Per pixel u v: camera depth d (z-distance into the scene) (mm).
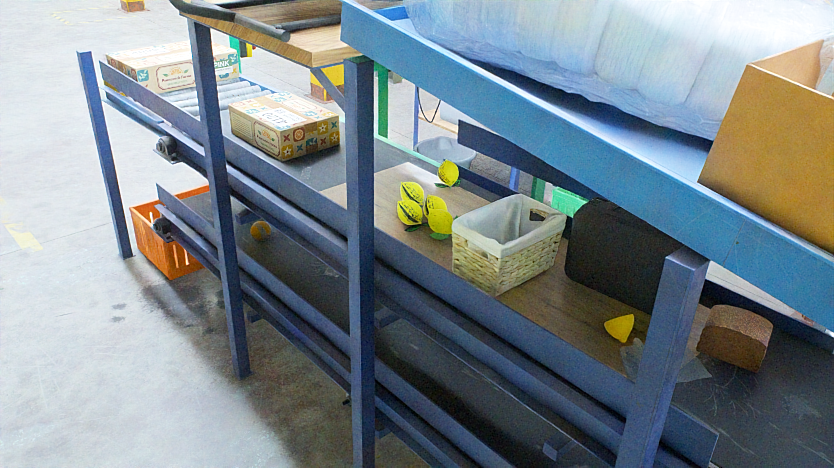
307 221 1870
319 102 5112
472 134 2104
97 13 7369
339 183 2042
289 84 5463
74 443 2203
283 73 5711
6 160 4053
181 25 7025
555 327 1461
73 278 3011
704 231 957
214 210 2166
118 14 7359
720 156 931
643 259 1470
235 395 2414
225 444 2219
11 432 2235
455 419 1681
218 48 2917
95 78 2767
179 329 2725
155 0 8028
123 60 2727
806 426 1233
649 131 1225
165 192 2718
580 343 1417
